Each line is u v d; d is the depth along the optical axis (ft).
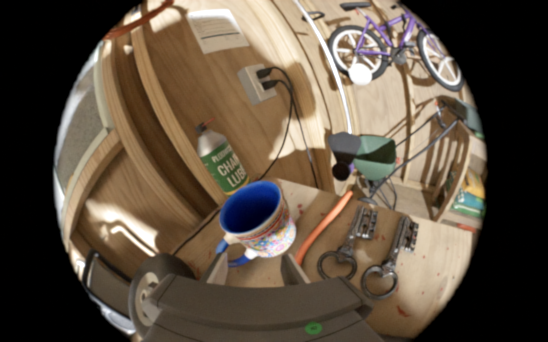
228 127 1.427
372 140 3.043
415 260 0.256
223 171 0.796
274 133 1.879
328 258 0.512
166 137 1.010
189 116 1.116
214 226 1.002
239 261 0.584
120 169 0.715
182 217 0.993
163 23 0.400
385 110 2.558
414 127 1.935
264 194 0.721
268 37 1.396
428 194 2.230
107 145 0.448
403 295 0.180
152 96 0.635
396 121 2.470
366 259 0.417
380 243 0.433
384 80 2.013
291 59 1.547
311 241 0.589
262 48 1.406
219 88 1.237
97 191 0.502
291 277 0.240
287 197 0.956
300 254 0.552
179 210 0.969
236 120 1.471
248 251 0.621
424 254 0.237
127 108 0.630
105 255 0.464
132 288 0.332
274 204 0.749
